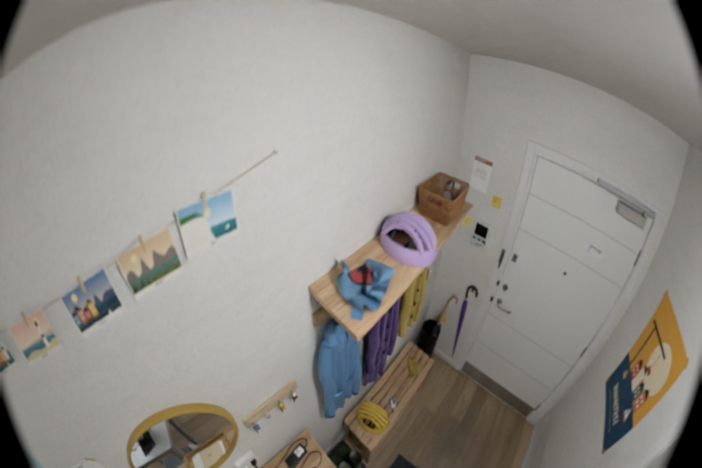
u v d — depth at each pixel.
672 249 0.425
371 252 0.995
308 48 0.551
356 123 0.772
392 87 0.848
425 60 0.956
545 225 1.276
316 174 0.717
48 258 0.208
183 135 0.404
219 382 0.655
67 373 0.245
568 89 0.911
